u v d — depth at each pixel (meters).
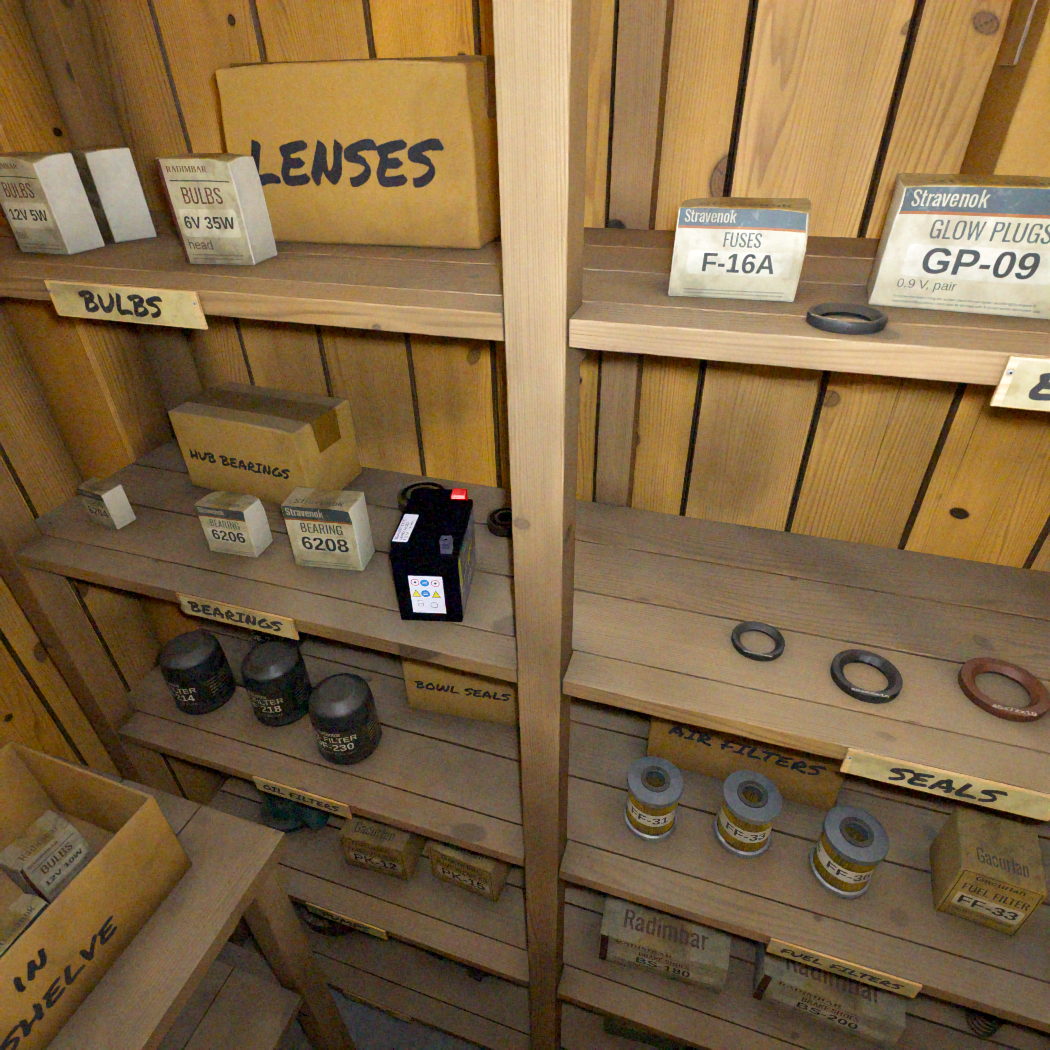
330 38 0.756
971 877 0.735
